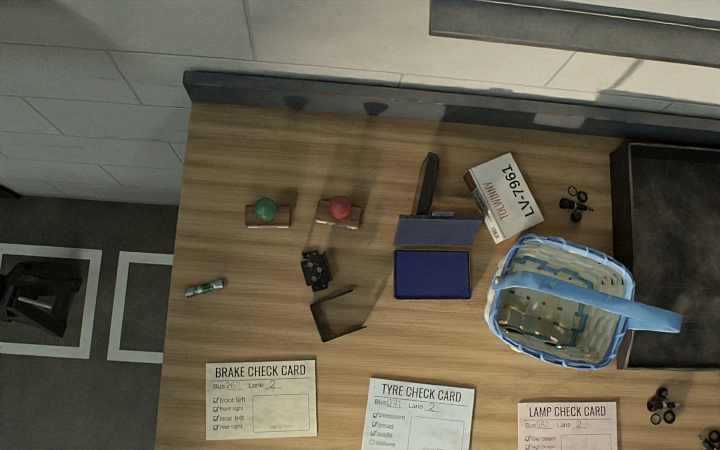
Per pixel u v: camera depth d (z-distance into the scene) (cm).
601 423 91.0
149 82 94.6
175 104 103.2
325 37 78.4
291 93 89.1
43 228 177.1
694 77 83.4
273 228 91.6
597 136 99.7
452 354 90.9
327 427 87.2
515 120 95.1
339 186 93.8
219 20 75.2
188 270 89.2
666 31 66.7
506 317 92.3
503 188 92.2
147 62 87.6
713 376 94.4
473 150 97.1
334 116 95.8
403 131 96.5
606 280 88.9
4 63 89.3
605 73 84.1
